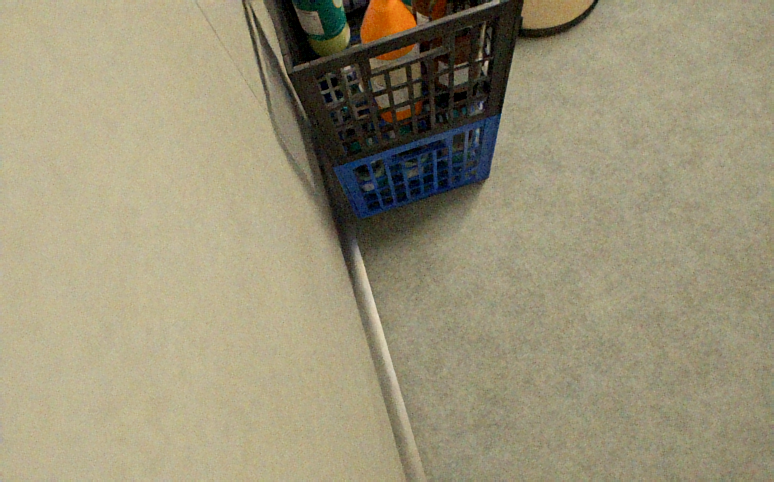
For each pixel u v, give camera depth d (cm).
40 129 20.3
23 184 18.3
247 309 38.5
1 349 15.1
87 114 24.2
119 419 19.5
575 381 104.2
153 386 22.5
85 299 19.7
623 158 117.6
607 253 111.4
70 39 24.9
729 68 120.8
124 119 28.0
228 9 69.9
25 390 15.5
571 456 100.0
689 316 104.9
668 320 105.2
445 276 115.1
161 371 23.6
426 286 115.0
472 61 75.5
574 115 122.8
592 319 107.5
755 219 109.0
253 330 38.3
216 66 52.8
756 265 106.1
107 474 17.9
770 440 96.0
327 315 71.5
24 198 18.1
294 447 39.1
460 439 103.9
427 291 114.6
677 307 105.8
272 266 50.0
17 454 14.5
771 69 119.2
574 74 126.3
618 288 108.7
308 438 43.5
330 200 122.0
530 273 112.5
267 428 34.7
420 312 113.3
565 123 122.5
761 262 106.1
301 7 87.0
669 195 113.4
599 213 114.4
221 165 43.6
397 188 123.6
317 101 74.0
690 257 108.5
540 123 123.5
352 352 83.4
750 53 121.2
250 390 33.9
